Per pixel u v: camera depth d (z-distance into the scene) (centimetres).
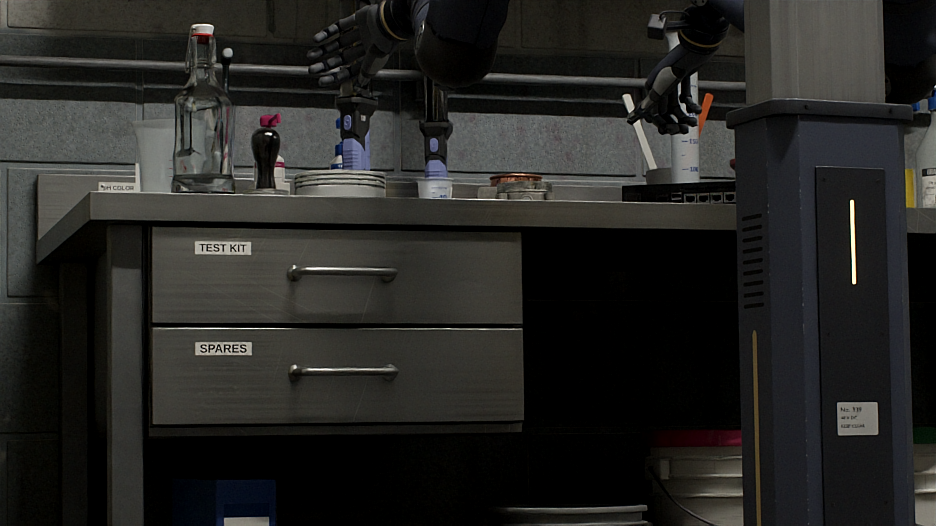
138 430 268.8
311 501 337.9
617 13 358.4
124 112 334.3
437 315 278.3
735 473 306.2
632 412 353.9
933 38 264.4
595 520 297.4
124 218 266.8
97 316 317.5
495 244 281.2
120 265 269.8
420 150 347.1
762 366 216.3
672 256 328.4
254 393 270.9
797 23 217.7
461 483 344.9
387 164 345.4
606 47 357.4
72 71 332.6
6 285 327.7
